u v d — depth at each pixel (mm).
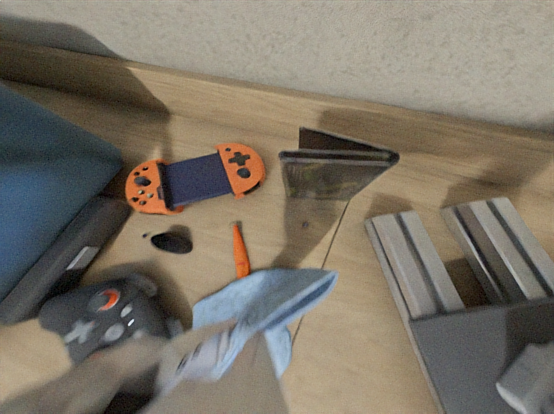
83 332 154
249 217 224
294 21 131
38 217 176
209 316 174
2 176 146
